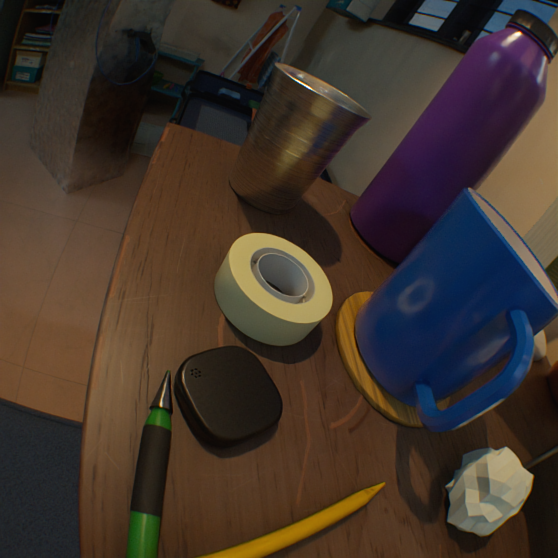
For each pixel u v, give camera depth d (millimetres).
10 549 167
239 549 77
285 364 154
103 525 73
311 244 232
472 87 179
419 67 803
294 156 198
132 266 148
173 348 132
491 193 552
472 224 123
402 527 116
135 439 99
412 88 825
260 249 168
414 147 227
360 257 254
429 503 131
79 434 321
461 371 139
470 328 127
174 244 170
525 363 91
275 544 83
